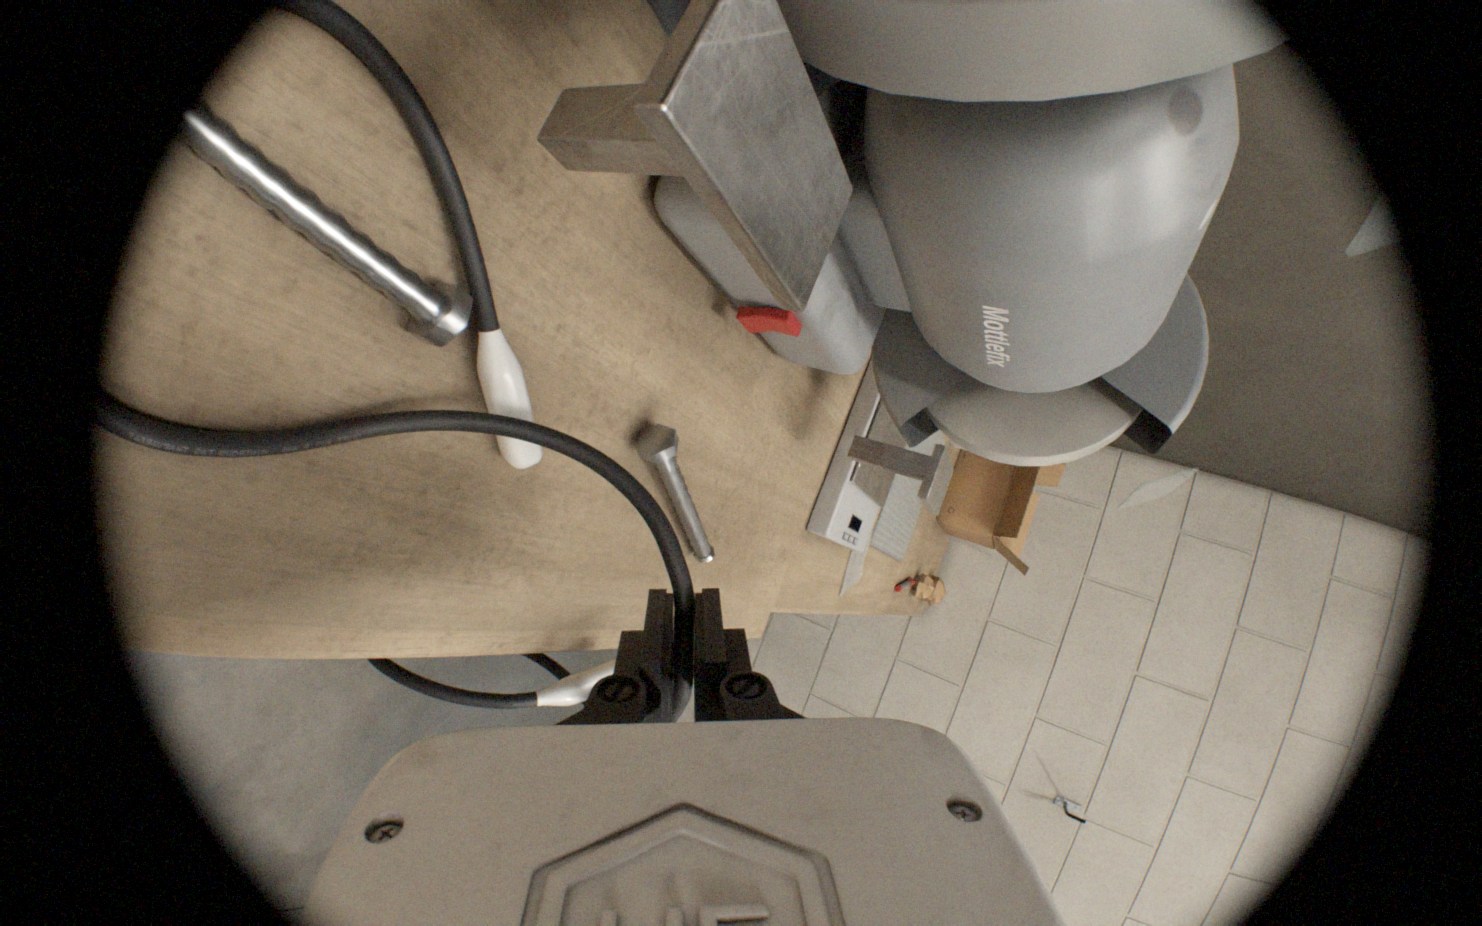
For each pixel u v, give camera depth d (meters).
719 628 0.149
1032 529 1.646
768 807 0.080
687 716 1.883
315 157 0.118
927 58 0.098
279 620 0.139
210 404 0.114
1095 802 1.403
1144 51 0.084
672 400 0.263
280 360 0.125
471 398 0.175
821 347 0.283
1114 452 1.613
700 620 0.154
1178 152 0.137
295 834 1.025
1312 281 0.687
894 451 0.362
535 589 0.222
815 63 0.118
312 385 0.133
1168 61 0.086
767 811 0.079
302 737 1.013
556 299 0.192
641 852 0.072
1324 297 0.702
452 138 0.145
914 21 0.091
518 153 0.163
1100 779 1.414
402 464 0.161
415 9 0.124
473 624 0.199
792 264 0.116
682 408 0.272
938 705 1.615
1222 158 0.149
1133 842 1.341
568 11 0.160
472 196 0.155
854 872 0.070
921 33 0.093
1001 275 0.179
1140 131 0.134
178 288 0.102
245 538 0.127
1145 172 0.140
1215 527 1.464
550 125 0.123
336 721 1.075
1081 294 0.180
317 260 0.126
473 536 0.190
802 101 0.102
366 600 0.161
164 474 0.108
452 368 0.166
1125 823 1.361
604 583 0.259
